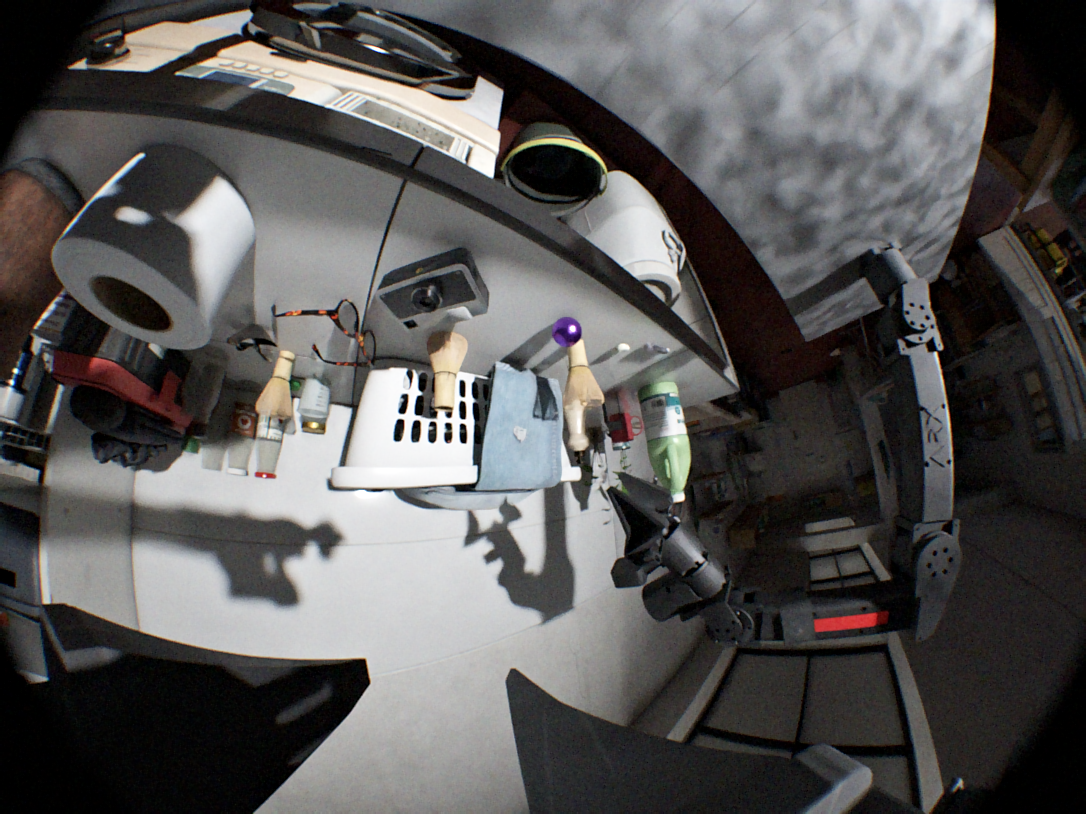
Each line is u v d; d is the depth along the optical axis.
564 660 0.741
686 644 1.381
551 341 0.425
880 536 1.660
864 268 0.190
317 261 0.200
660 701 0.990
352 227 0.179
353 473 0.291
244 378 0.373
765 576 2.217
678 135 0.117
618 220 0.680
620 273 0.335
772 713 0.729
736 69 0.067
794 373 3.549
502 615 0.676
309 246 0.180
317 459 0.507
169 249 0.059
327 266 0.210
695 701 0.934
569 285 0.302
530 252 0.248
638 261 0.696
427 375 0.438
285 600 0.345
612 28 0.059
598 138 0.735
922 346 0.131
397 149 0.144
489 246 0.235
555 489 0.972
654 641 1.176
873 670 0.544
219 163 0.071
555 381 0.525
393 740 0.322
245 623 0.259
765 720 0.704
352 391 0.522
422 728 0.383
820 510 3.485
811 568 2.371
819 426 3.796
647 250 0.685
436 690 0.465
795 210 0.155
